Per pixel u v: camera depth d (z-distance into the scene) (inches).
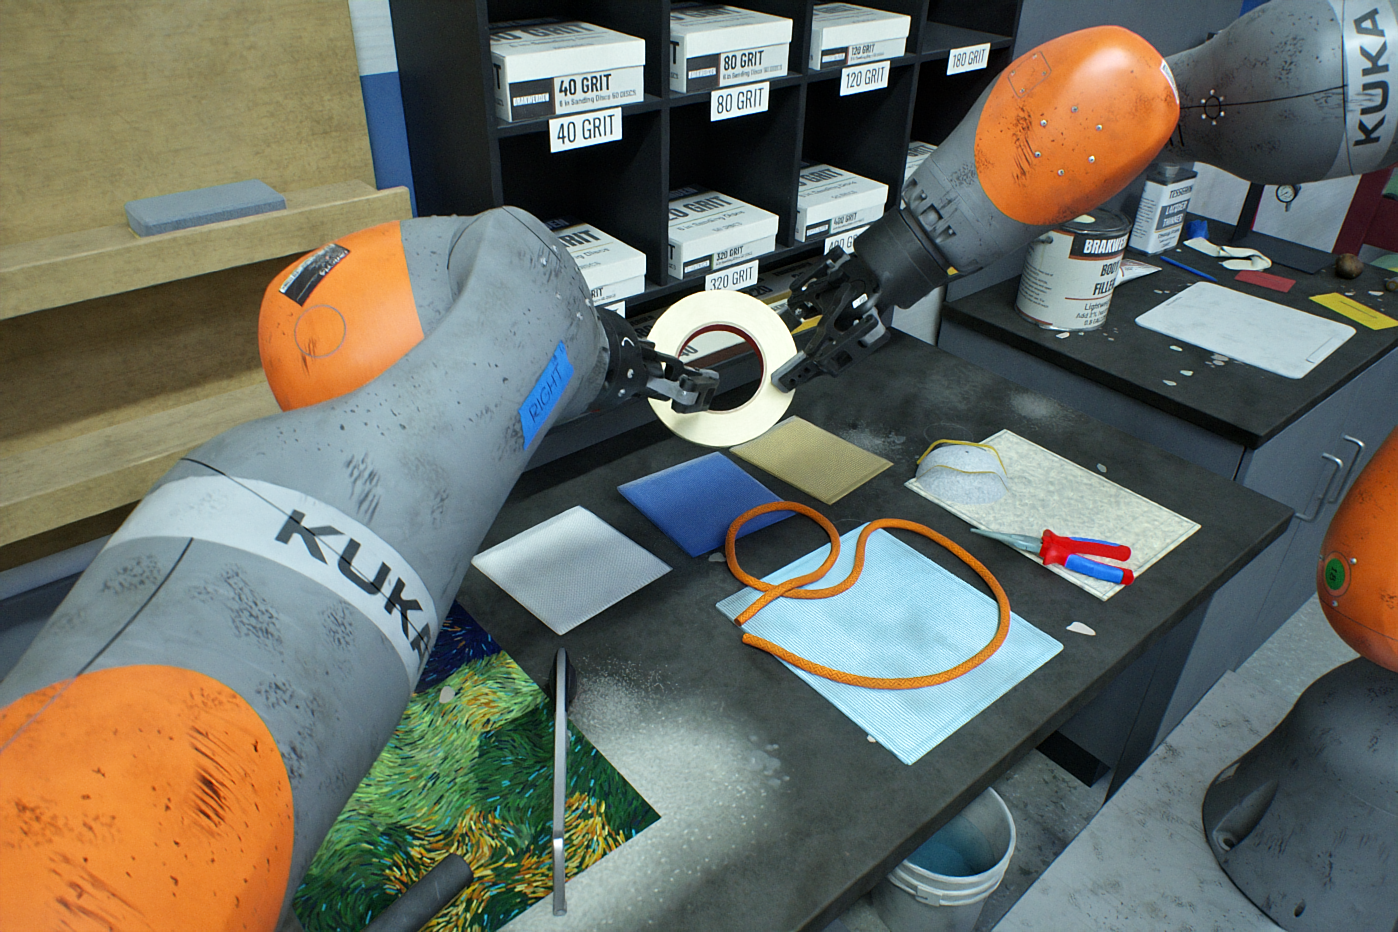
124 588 13.57
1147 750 64.40
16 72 32.87
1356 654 95.78
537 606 45.37
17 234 34.88
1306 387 65.73
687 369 29.84
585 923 32.83
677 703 41.01
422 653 16.54
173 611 13.19
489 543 49.51
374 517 15.86
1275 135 28.17
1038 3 66.52
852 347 31.65
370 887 33.65
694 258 47.81
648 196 45.49
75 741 10.93
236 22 36.43
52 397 37.92
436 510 16.88
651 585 47.18
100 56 34.18
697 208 51.04
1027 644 44.28
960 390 64.08
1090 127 28.19
